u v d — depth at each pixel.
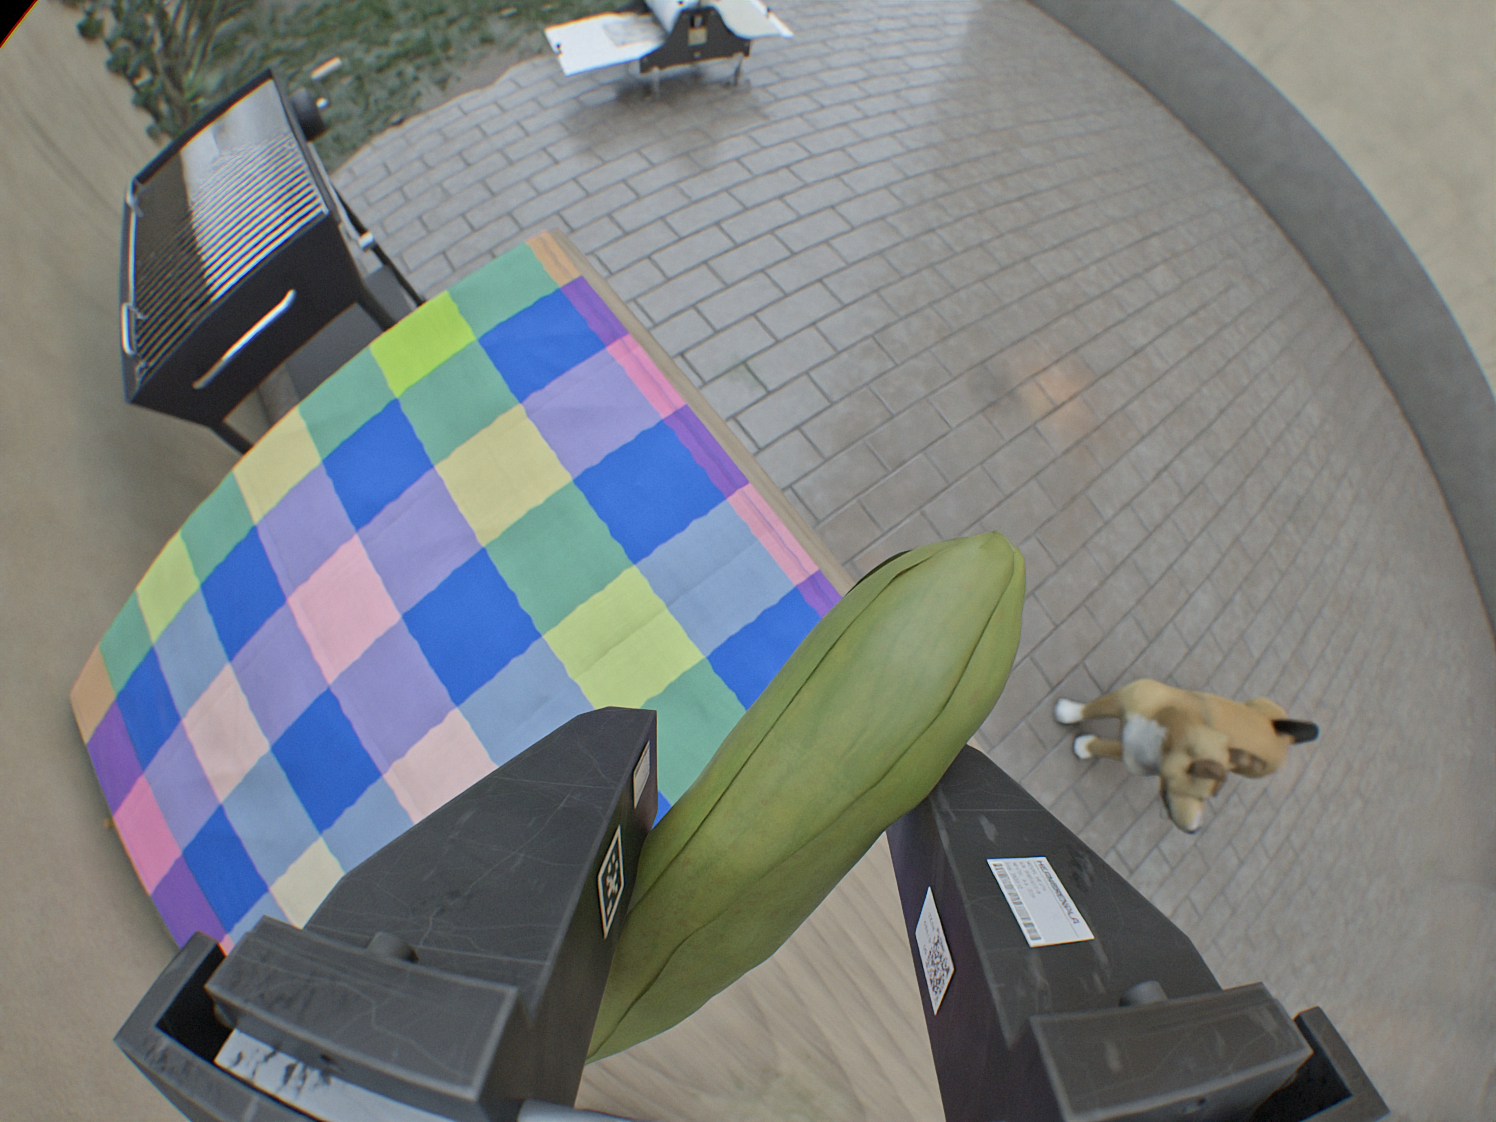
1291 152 1.429
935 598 0.087
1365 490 1.612
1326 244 1.612
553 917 0.063
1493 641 1.827
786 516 0.359
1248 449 1.475
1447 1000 1.580
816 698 0.090
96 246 0.324
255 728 0.279
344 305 0.464
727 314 1.209
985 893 0.077
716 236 1.226
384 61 1.039
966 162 1.404
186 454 0.581
